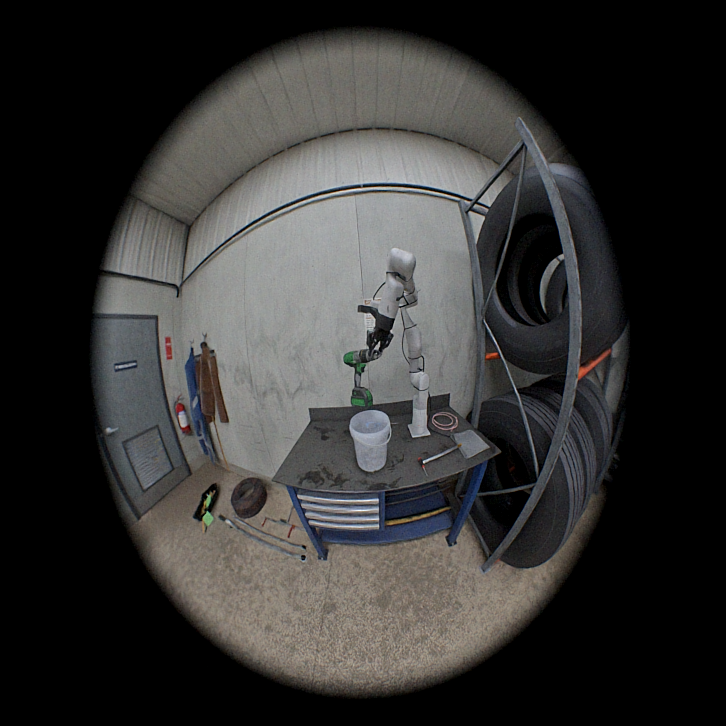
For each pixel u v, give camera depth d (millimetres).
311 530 607
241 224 911
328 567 596
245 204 875
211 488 898
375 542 674
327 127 652
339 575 547
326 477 550
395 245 904
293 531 831
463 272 895
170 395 866
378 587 463
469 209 549
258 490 1034
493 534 403
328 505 540
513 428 459
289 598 345
